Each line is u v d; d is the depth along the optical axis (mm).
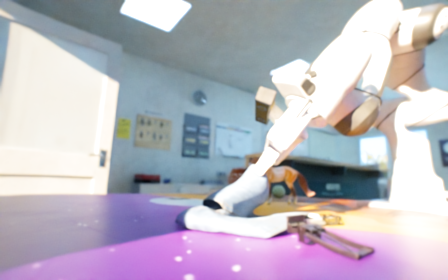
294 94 440
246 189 425
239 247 271
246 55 3666
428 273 219
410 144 849
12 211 483
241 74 4314
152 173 3734
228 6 2653
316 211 657
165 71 4069
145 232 330
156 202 754
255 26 2979
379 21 596
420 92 822
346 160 6916
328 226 425
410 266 229
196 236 317
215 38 3259
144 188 3231
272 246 280
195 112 4319
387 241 321
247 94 5136
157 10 2730
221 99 4704
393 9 620
